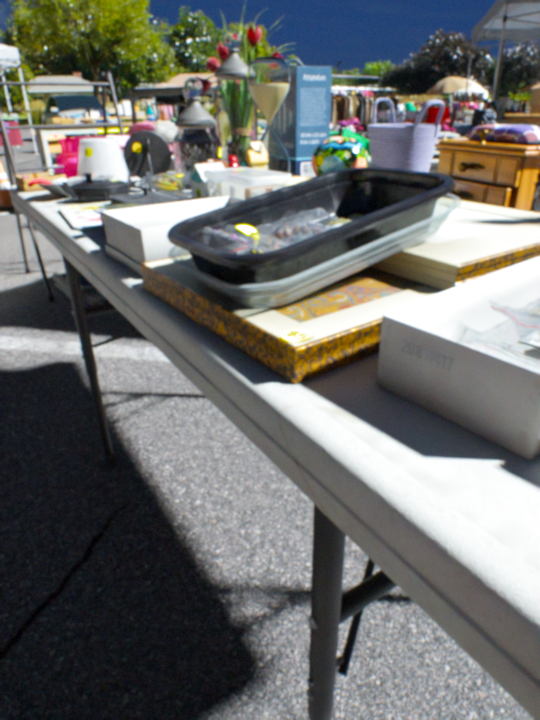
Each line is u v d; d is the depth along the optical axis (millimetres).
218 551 1122
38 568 1083
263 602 1004
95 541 1151
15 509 1246
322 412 293
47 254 3480
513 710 813
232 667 886
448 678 863
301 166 1210
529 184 738
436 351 276
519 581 187
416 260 420
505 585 187
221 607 995
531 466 247
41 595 1022
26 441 1504
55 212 887
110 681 865
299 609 989
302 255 357
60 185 976
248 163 1022
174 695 843
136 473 1367
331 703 525
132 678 869
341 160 1069
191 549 1128
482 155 778
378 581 502
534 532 208
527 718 802
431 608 219
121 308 554
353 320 353
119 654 909
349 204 525
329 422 284
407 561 227
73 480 1343
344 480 253
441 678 863
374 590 495
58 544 1144
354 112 7926
